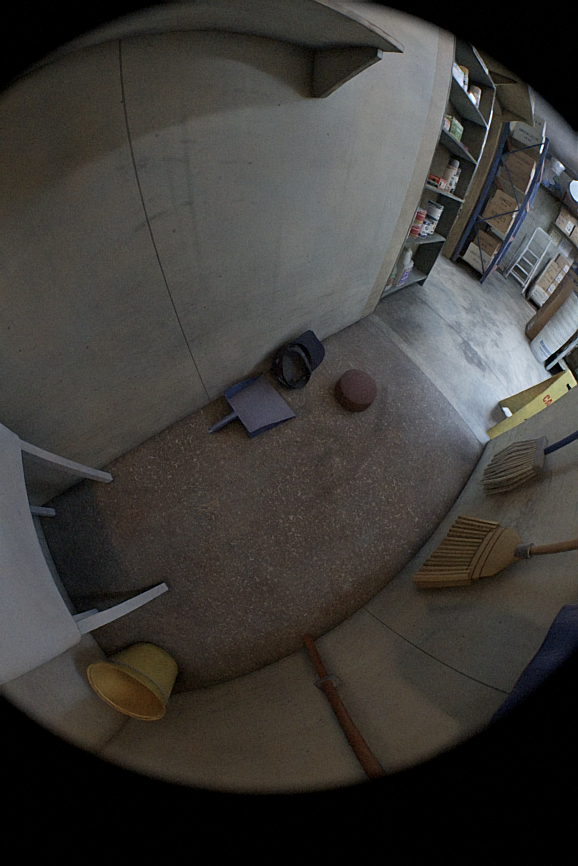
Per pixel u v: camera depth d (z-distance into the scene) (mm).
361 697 163
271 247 554
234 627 550
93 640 393
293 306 824
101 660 239
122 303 428
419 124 295
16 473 289
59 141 96
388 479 844
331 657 381
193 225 390
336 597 614
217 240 453
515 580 186
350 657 342
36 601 138
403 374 1104
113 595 555
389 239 800
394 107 237
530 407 668
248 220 450
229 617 572
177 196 317
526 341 1422
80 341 416
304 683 297
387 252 875
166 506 777
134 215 299
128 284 405
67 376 448
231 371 915
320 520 772
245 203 407
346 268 814
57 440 551
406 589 514
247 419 964
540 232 1315
